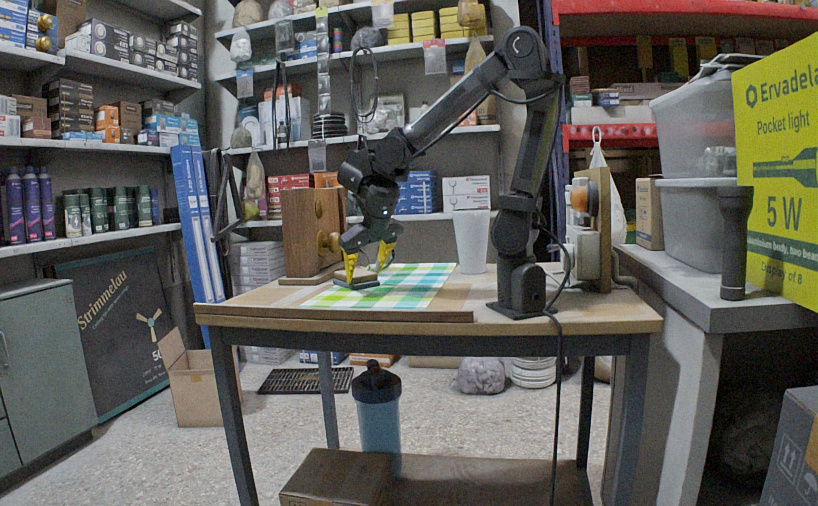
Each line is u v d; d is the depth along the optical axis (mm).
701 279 650
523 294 670
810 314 466
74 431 1491
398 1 2248
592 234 781
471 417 1850
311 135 2754
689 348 583
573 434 1627
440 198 2614
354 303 821
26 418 1285
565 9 2015
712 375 529
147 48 2009
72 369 1528
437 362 2420
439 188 2609
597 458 1443
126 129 1918
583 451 1121
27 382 1315
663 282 692
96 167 2027
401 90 2597
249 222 2582
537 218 731
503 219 684
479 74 690
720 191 515
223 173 2396
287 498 857
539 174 675
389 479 995
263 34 2643
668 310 683
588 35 2485
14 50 1278
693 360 565
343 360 2611
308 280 1005
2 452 1158
